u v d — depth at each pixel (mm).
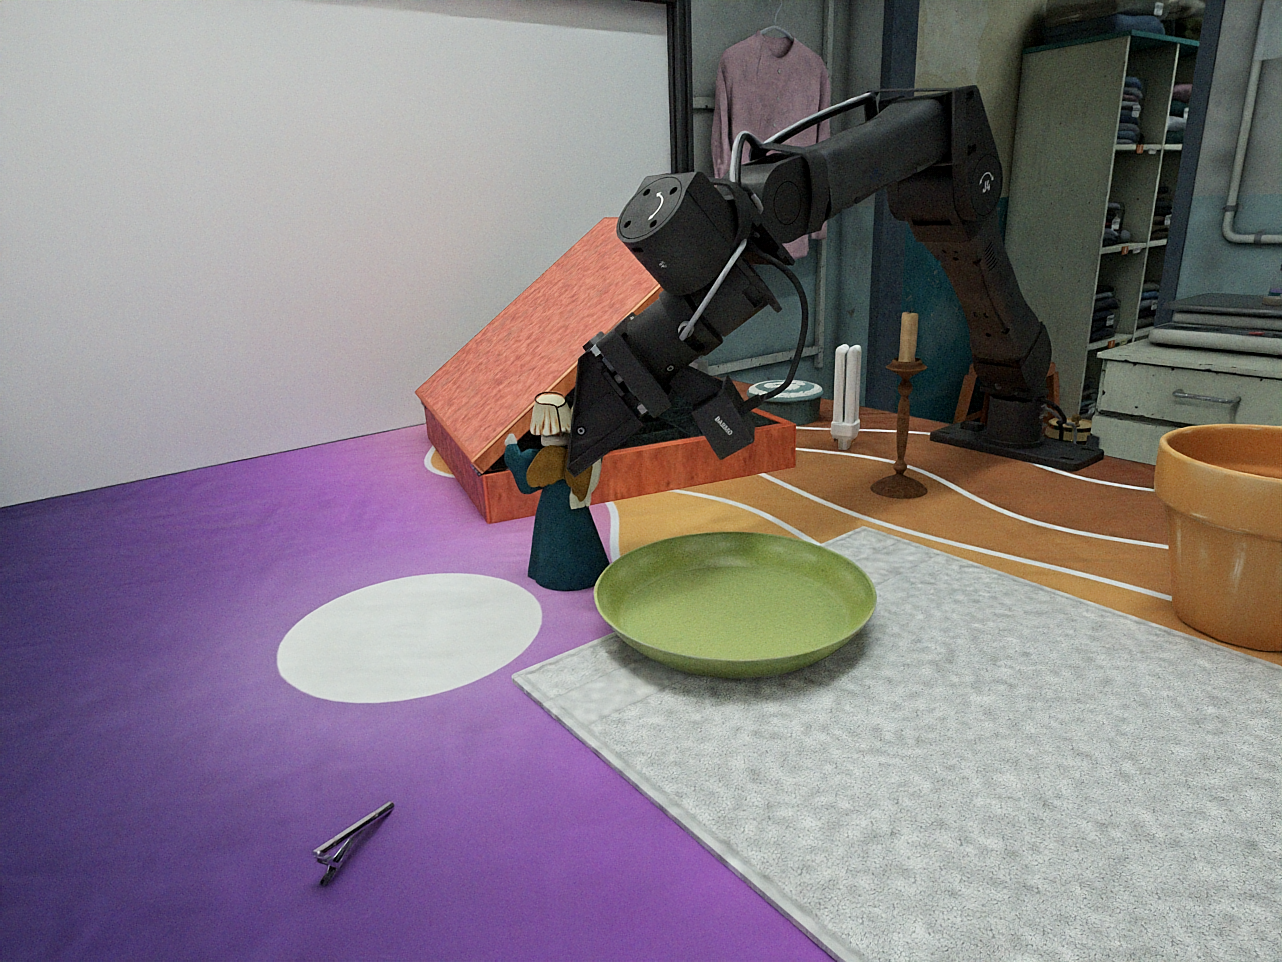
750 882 381
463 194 1203
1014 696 509
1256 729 468
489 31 1169
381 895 387
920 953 341
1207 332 1684
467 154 1192
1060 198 3280
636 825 424
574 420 645
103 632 652
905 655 559
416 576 726
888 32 2568
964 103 702
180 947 365
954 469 937
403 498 926
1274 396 1510
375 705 538
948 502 839
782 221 624
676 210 545
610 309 876
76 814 450
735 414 628
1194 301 1805
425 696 545
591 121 1300
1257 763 441
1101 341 3435
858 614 588
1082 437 3130
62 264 938
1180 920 350
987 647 564
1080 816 410
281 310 1090
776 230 622
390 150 1126
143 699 557
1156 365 1660
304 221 1082
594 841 414
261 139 1029
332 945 362
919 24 2879
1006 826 406
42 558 804
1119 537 738
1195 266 2047
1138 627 581
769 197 610
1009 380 939
